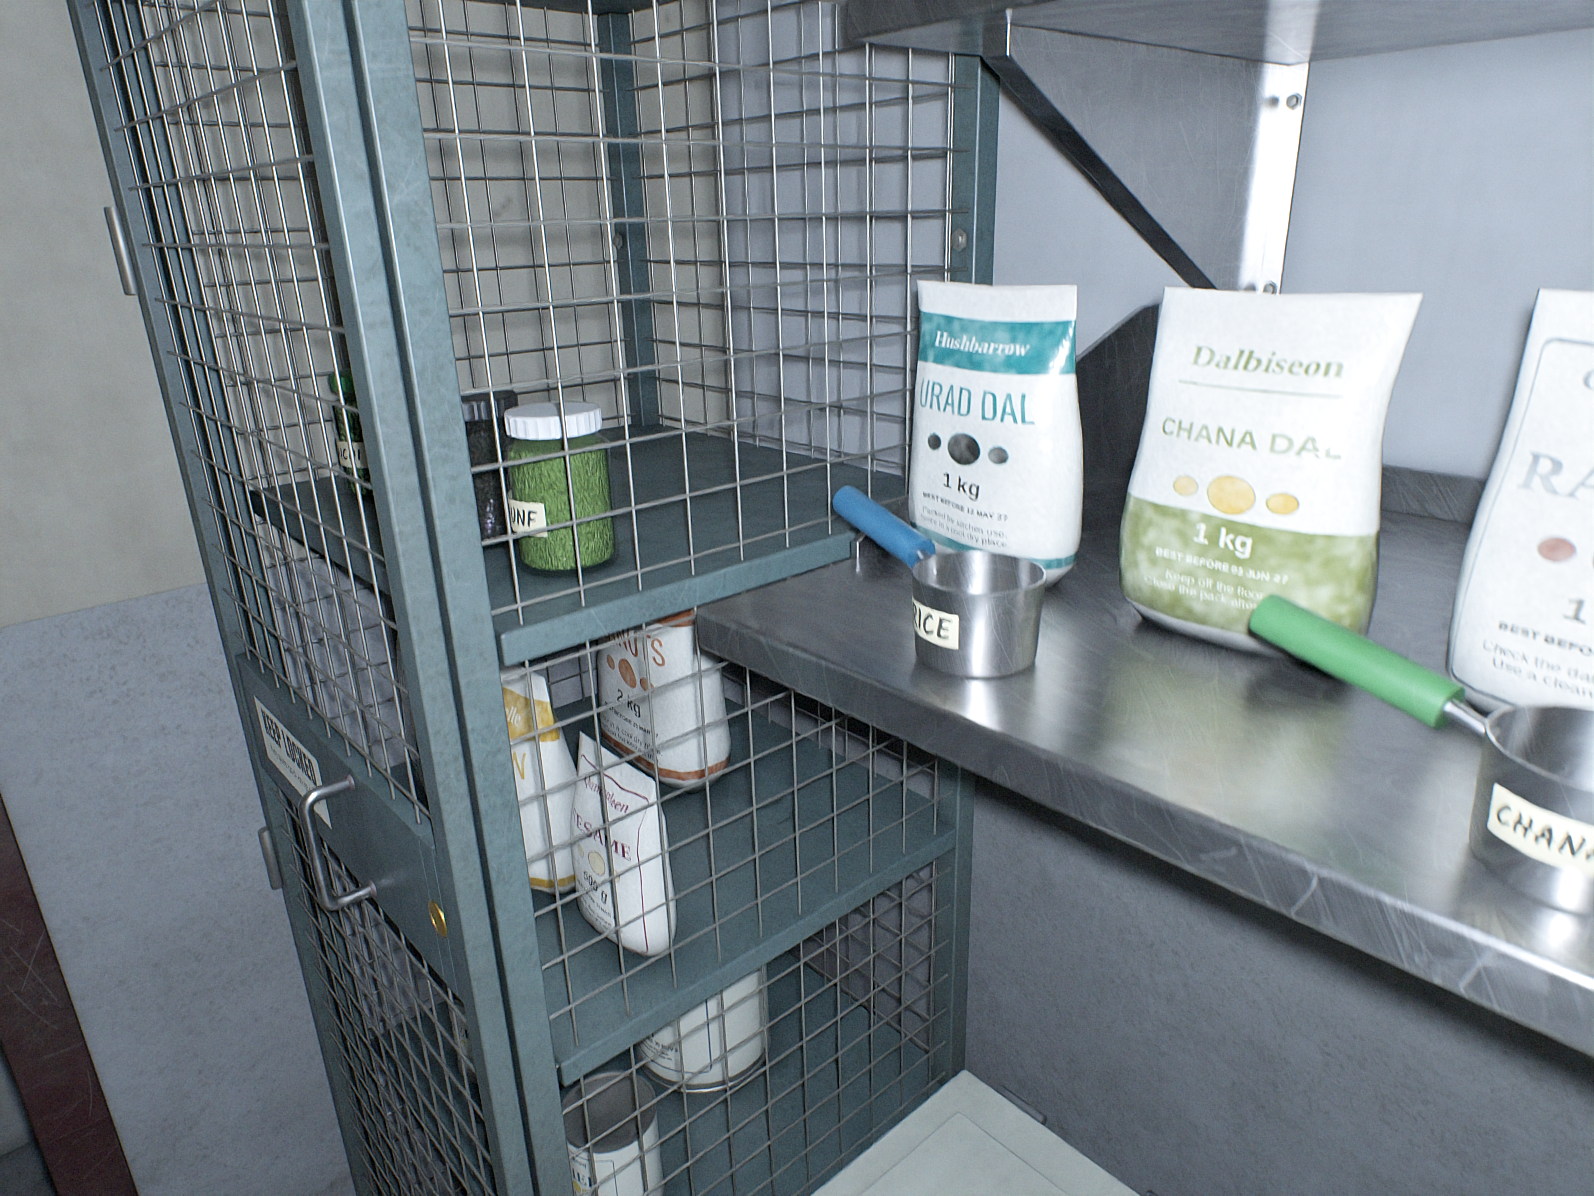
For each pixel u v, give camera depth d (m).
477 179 1.201
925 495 0.810
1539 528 0.509
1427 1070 1.056
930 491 0.804
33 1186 1.889
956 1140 1.055
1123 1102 1.384
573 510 0.736
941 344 0.778
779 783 1.256
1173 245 0.868
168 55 0.783
